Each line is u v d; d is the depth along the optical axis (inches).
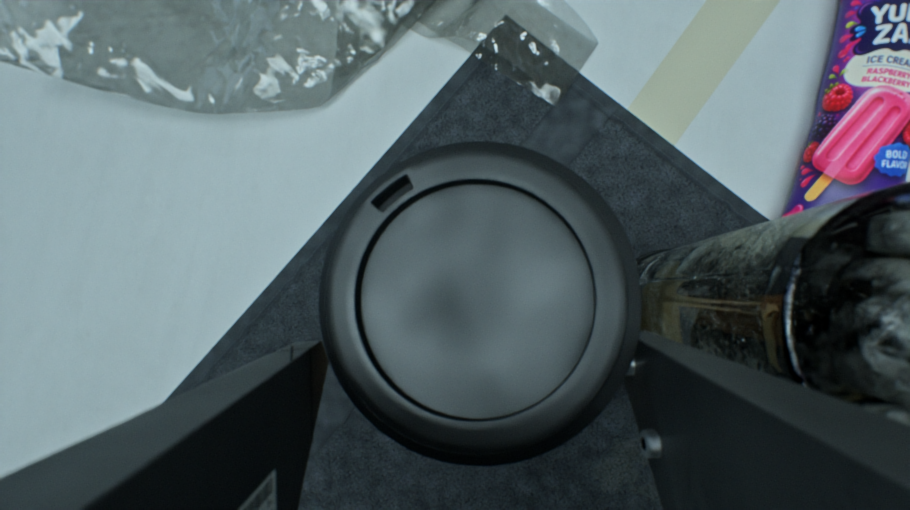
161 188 11.92
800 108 10.77
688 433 3.73
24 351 11.86
